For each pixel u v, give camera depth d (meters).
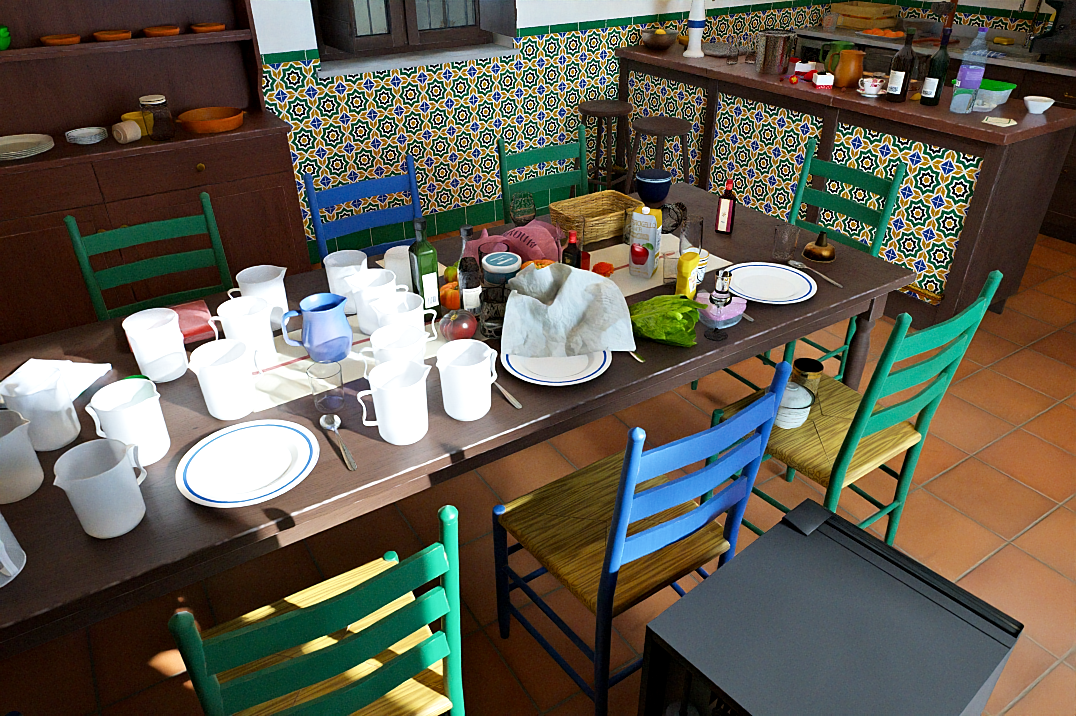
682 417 2.838
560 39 4.299
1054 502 2.421
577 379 1.664
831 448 1.953
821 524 1.413
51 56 2.884
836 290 2.069
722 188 4.175
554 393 1.649
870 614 1.236
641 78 4.474
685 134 3.988
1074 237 4.202
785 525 1.414
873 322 2.250
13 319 3.002
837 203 2.677
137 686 1.881
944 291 3.223
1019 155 2.928
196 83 3.373
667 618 1.233
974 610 1.241
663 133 3.868
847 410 2.097
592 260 2.256
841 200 2.660
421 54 4.027
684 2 4.667
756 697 1.110
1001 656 1.166
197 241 3.257
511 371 1.693
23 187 2.831
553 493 1.814
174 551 1.256
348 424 1.558
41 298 3.024
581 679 1.720
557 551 1.652
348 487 1.390
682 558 1.631
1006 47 4.541
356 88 3.793
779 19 5.146
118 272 2.211
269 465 1.439
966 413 2.842
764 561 1.337
